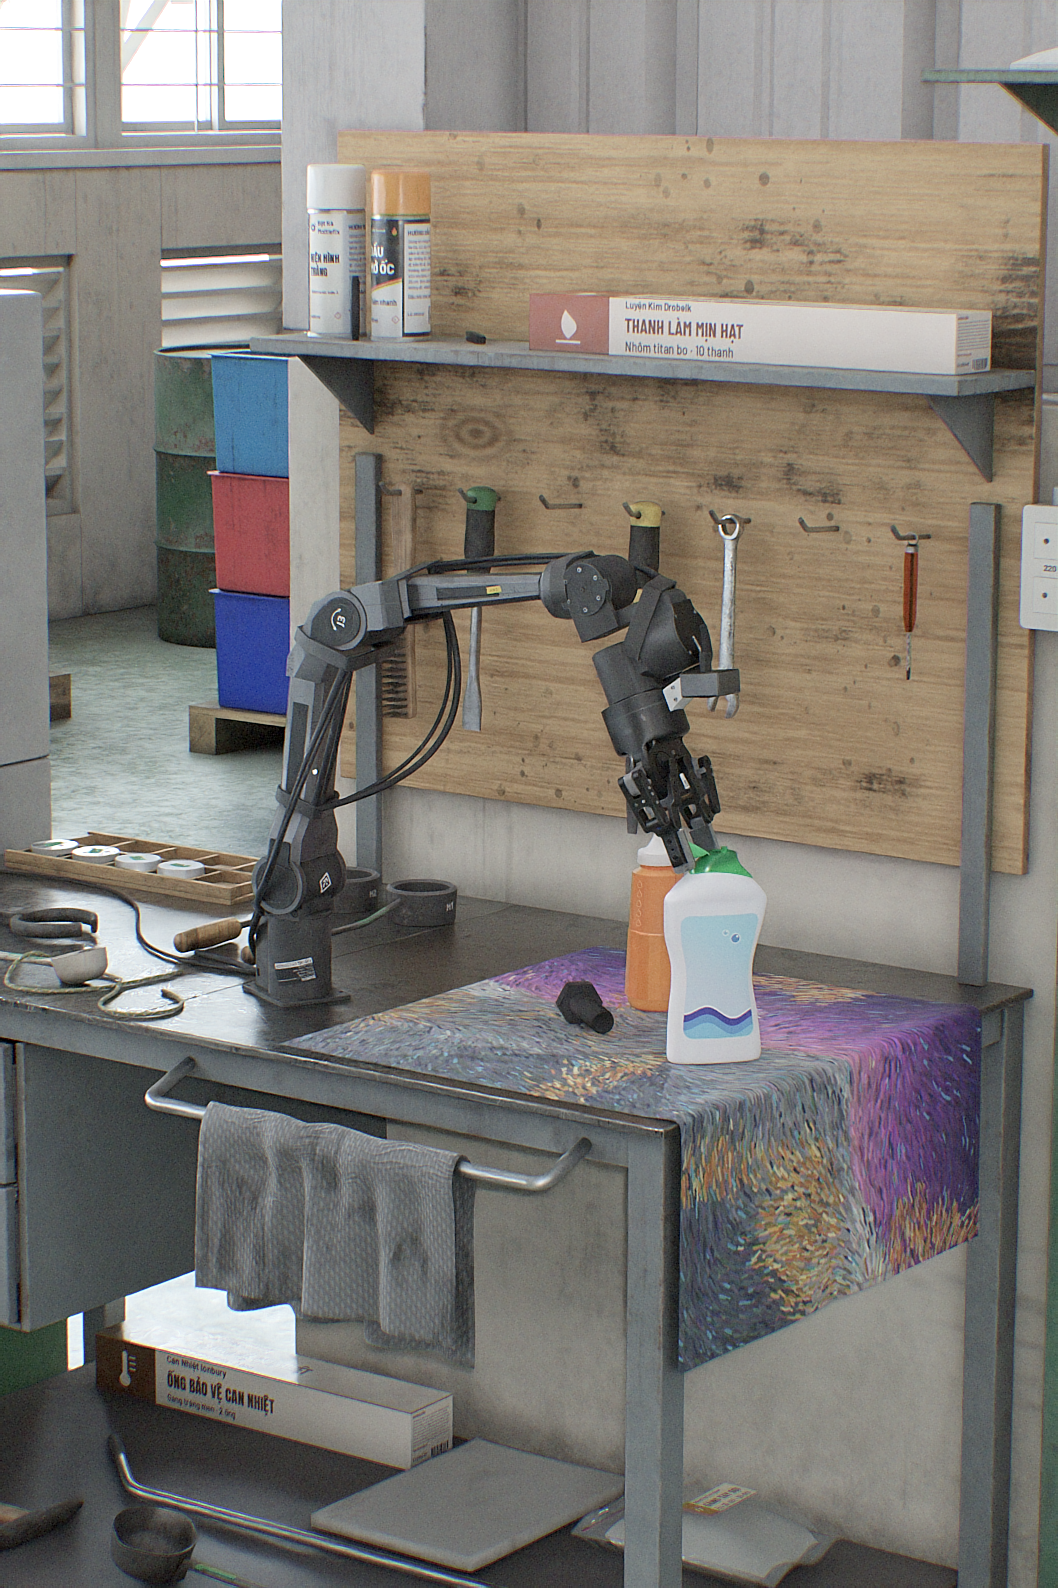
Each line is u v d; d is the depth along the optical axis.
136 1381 4.663
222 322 12.844
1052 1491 4.034
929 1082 3.827
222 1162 3.698
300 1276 3.677
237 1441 4.522
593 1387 4.419
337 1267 3.620
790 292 4.023
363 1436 4.466
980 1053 3.904
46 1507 4.246
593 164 4.147
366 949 4.150
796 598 4.075
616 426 4.180
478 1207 4.481
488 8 4.360
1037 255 3.846
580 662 4.255
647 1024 3.829
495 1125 3.598
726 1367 4.302
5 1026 3.963
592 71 4.351
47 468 12.247
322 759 3.873
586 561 3.663
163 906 4.355
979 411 3.878
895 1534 4.199
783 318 3.905
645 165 4.107
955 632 3.966
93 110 12.243
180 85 12.561
